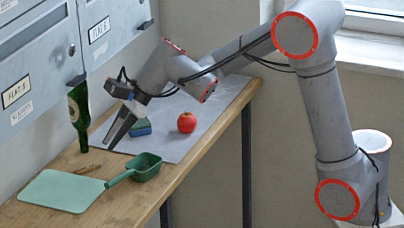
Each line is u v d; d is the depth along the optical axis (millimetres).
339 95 2025
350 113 2714
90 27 1958
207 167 3050
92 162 2366
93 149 2426
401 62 2506
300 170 2892
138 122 2477
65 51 1879
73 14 1882
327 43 1964
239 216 3093
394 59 2525
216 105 2620
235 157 2979
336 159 2064
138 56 2755
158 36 2862
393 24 2654
